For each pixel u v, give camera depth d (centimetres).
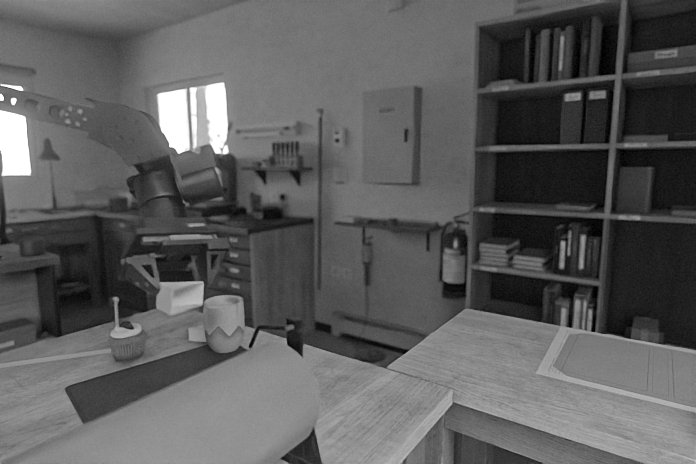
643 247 208.8
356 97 292.9
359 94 291.3
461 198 259.2
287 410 48.6
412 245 281.8
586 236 196.4
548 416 69.6
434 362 88.5
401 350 294.8
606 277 197.1
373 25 279.2
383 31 275.6
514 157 237.9
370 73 284.6
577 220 223.8
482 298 244.2
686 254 199.6
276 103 335.1
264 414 46.2
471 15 243.3
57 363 89.2
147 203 56.5
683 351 92.4
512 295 247.4
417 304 284.8
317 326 336.4
